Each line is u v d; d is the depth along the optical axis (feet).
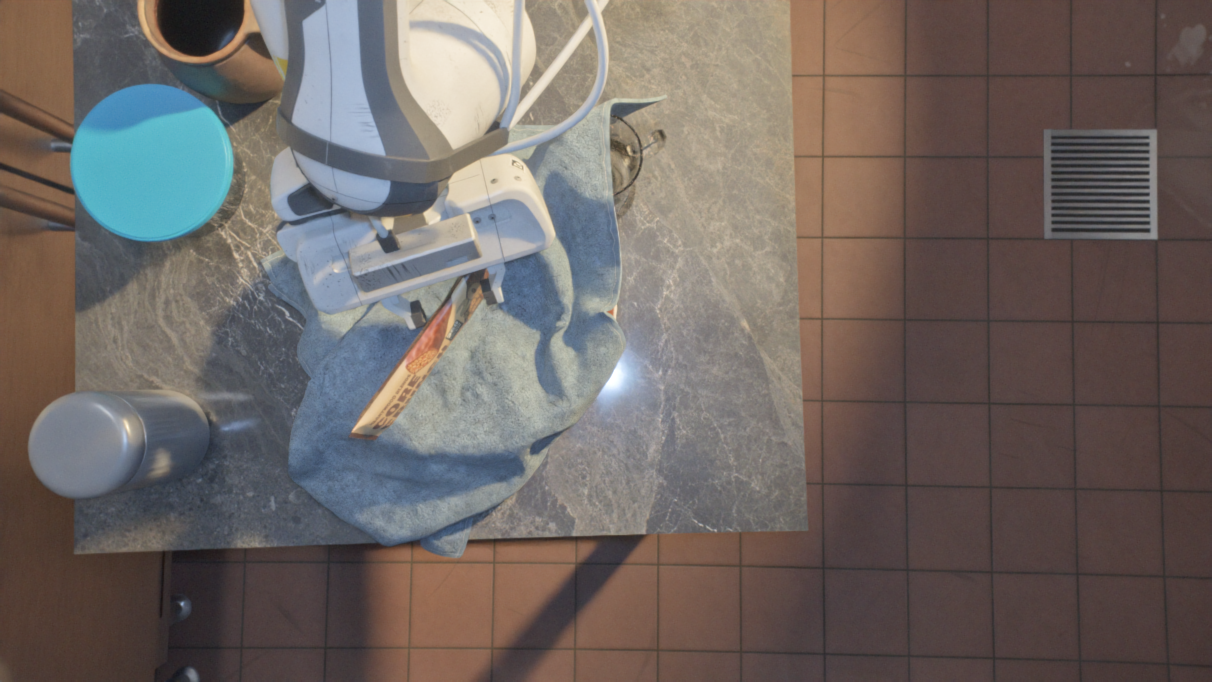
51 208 3.479
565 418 2.879
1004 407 5.698
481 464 2.946
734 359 3.200
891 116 5.784
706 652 5.633
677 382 3.197
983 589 5.647
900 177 5.766
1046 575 5.650
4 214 3.537
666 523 3.174
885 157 5.772
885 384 5.706
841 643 5.634
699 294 3.211
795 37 5.809
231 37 3.227
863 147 5.776
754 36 3.253
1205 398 5.698
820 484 5.679
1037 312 5.725
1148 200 5.749
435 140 1.715
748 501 3.177
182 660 5.640
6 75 3.552
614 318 2.869
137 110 2.979
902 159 5.771
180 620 5.630
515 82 1.901
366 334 2.845
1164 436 5.688
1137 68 5.794
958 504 5.671
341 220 2.367
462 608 5.649
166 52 2.774
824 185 5.765
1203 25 5.804
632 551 5.662
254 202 3.230
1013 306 5.727
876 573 5.653
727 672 5.627
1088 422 5.693
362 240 2.364
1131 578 5.648
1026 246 5.744
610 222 2.781
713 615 5.643
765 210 3.224
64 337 3.923
